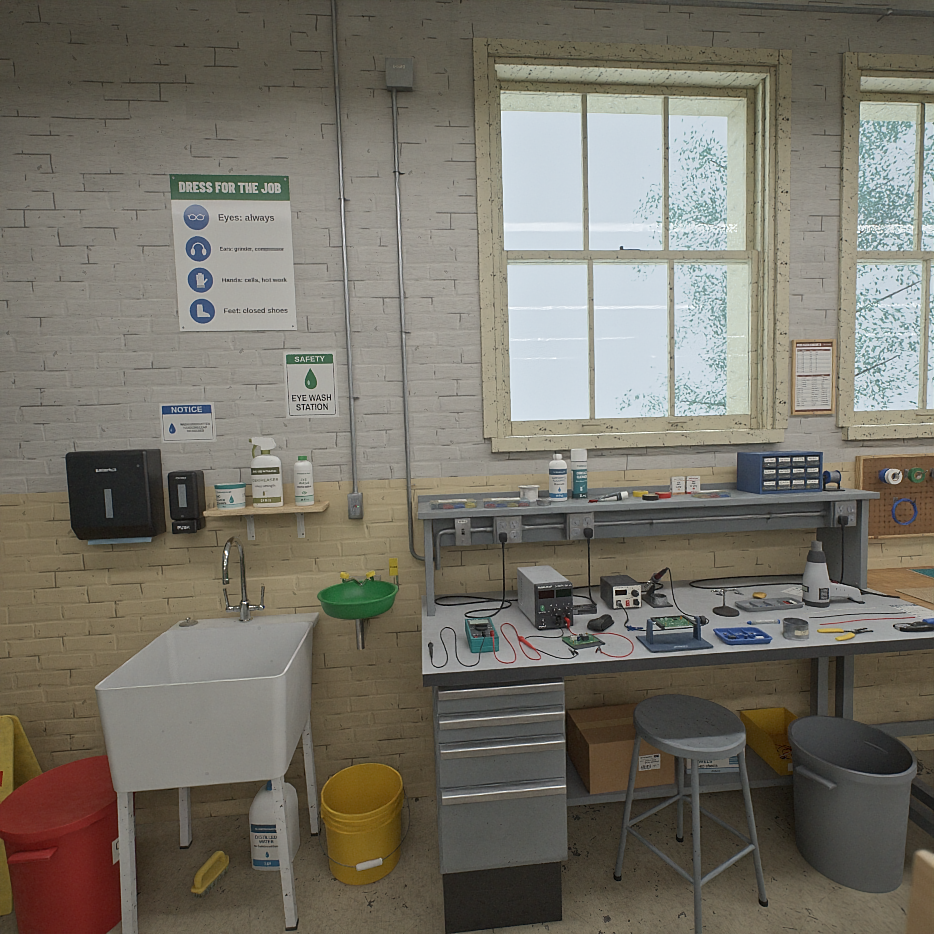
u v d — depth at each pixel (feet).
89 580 7.091
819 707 7.906
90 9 6.642
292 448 7.228
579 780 7.090
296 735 6.077
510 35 7.142
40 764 7.188
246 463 7.183
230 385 7.097
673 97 7.780
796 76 7.550
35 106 6.655
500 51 7.093
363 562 7.422
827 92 7.608
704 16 7.371
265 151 6.946
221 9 6.784
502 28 7.126
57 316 6.839
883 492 8.004
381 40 6.991
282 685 5.467
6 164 6.667
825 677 7.883
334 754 7.563
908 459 8.007
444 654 5.510
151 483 6.756
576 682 7.837
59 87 6.667
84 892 5.555
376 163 7.087
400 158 7.112
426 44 7.048
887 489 8.007
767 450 7.881
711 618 6.297
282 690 5.473
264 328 7.077
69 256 6.806
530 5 7.141
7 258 6.739
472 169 7.210
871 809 5.839
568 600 6.084
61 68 6.655
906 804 5.909
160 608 7.202
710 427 7.955
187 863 6.653
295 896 5.789
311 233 7.067
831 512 7.054
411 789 7.705
